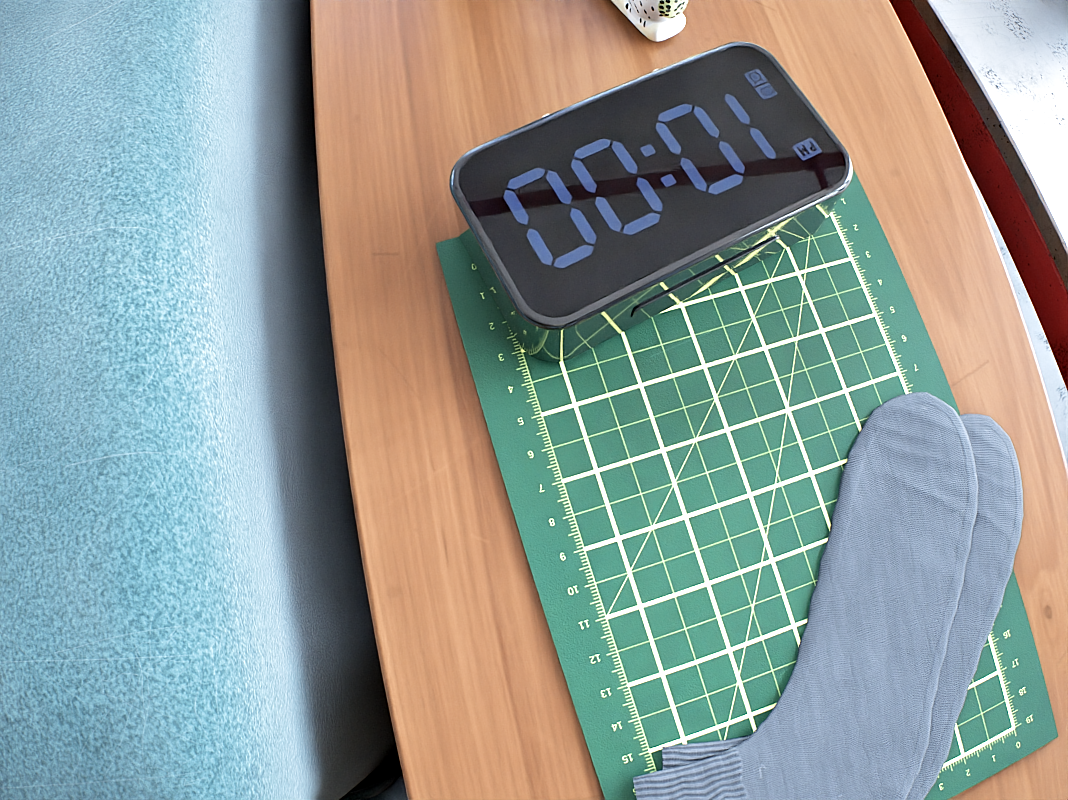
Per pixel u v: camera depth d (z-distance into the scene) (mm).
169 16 295
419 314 320
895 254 335
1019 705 281
